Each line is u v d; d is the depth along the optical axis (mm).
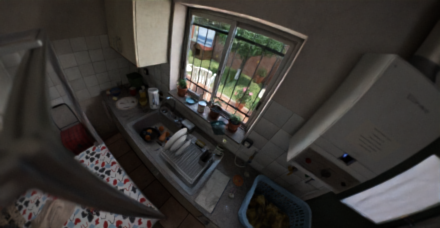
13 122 54
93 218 526
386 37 269
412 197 324
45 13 487
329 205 731
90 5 734
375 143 293
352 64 392
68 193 87
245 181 944
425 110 163
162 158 920
